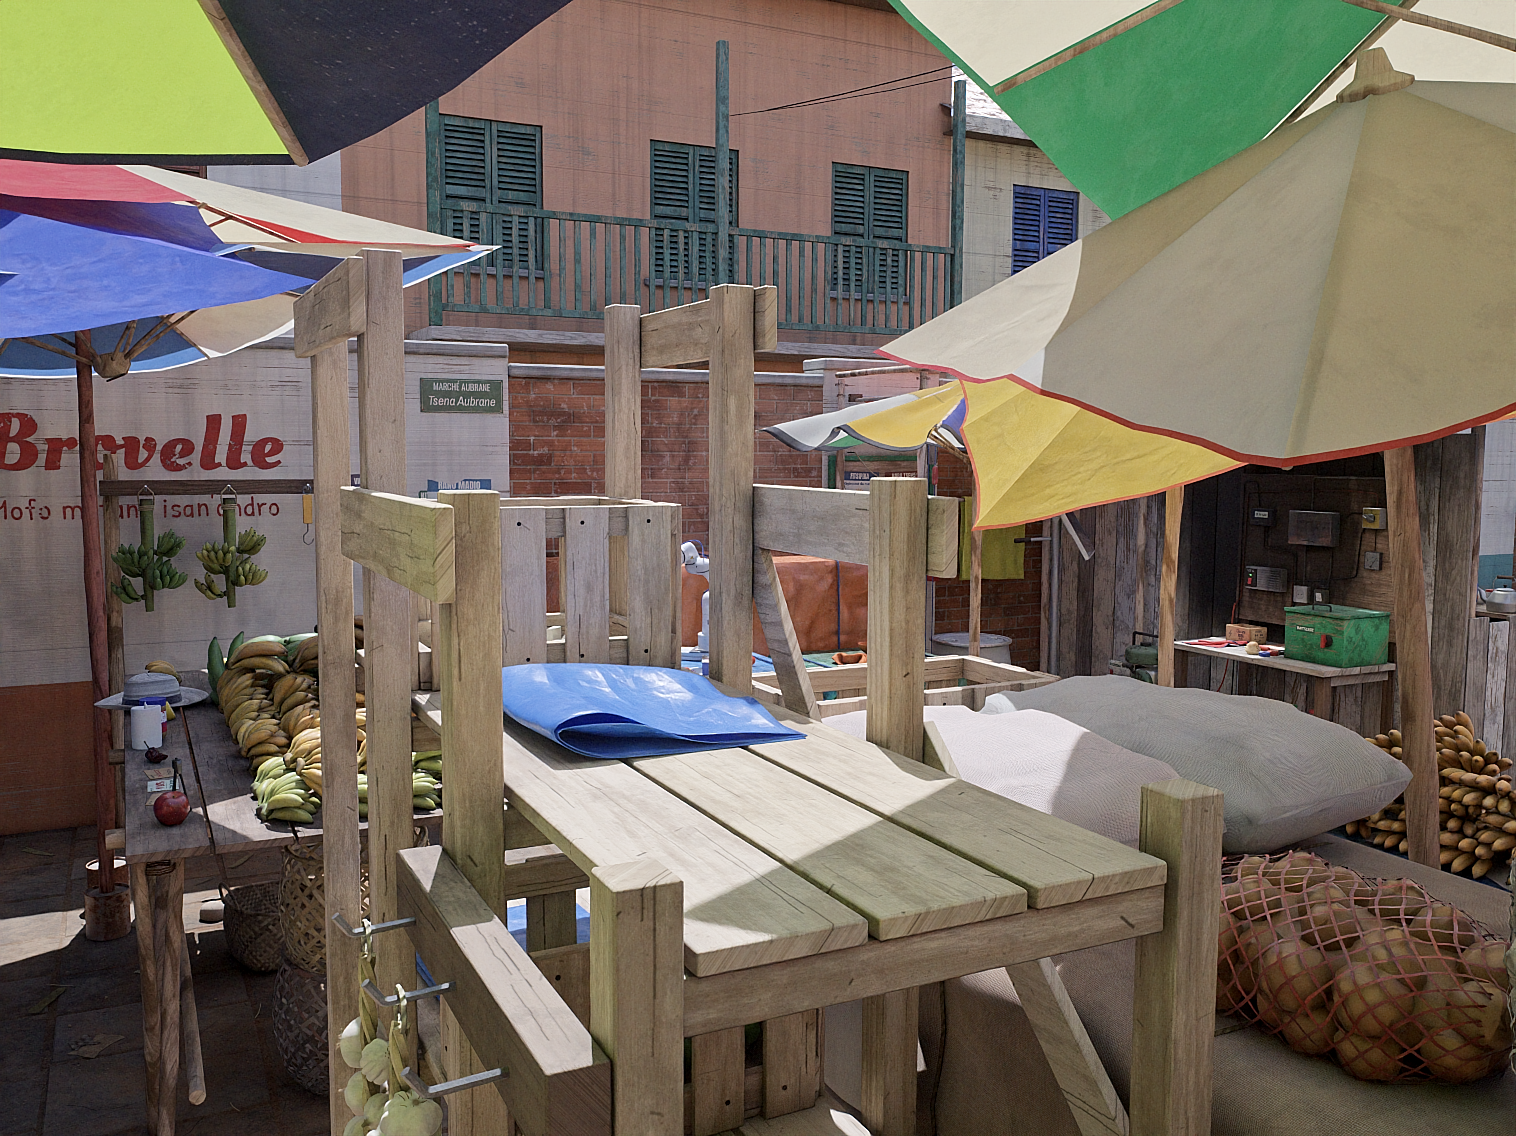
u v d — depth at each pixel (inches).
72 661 235.12
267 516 248.34
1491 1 81.71
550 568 259.30
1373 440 55.10
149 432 237.68
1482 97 76.30
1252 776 64.25
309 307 71.85
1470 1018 42.04
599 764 52.41
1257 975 47.54
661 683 64.49
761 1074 58.99
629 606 72.21
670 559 73.15
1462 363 58.85
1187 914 41.01
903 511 55.47
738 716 59.58
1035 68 82.41
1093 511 319.99
